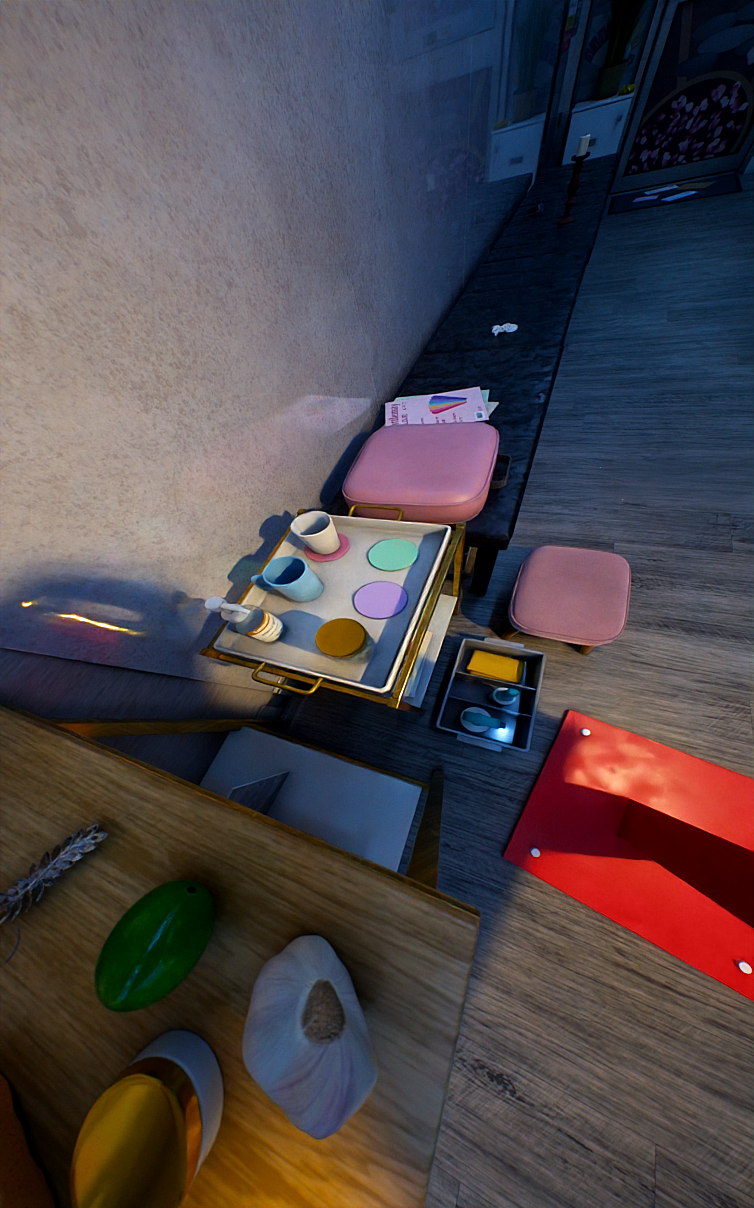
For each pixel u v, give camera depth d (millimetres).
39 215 311
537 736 854
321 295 687
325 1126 137
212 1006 198
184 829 252
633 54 2380
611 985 618
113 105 336
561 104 2491
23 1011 214
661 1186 506
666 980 608
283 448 708
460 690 948
